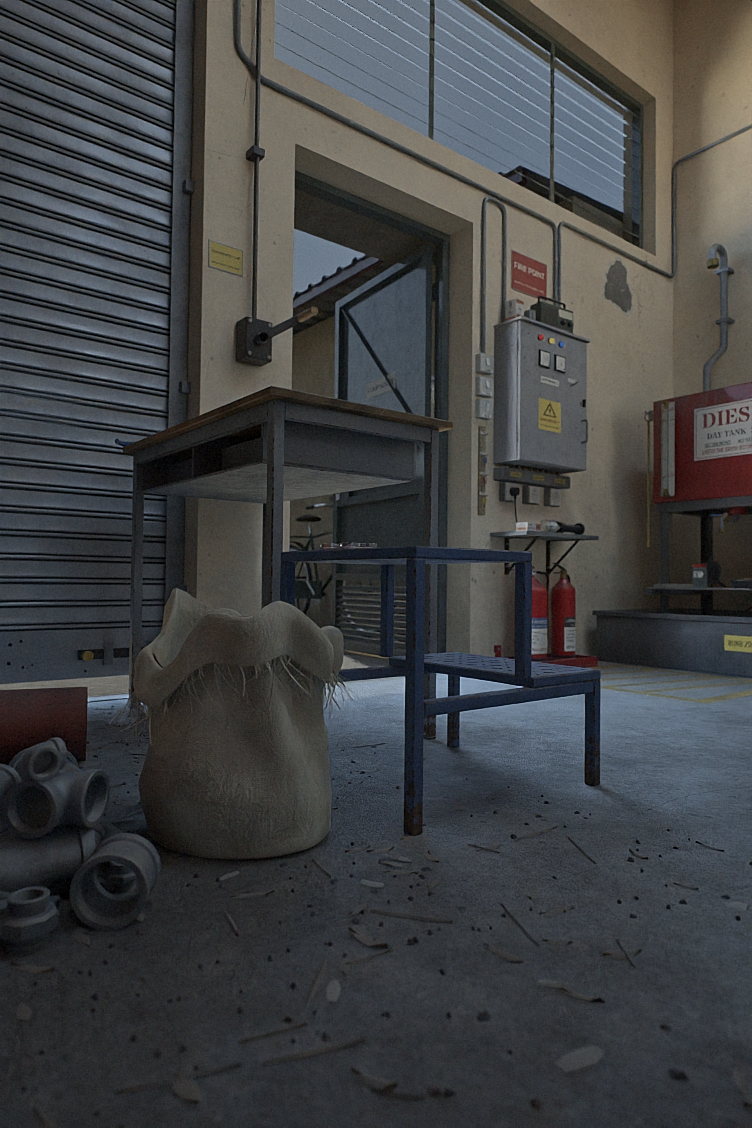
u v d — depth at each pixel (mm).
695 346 4447
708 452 3696
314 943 830
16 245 2333
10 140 2331
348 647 4152
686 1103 581
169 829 1084
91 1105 571
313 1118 560
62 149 2428
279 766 1058
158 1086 593
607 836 1191
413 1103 577
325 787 1153
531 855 1104
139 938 837
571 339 3647
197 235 2639
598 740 1491
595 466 4042
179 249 2658
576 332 3951
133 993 726
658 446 3919
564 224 3867
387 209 3340
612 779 1537
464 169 3430
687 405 3794
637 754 1764
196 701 1088
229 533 2648
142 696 1125
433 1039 658
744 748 1842
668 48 4580
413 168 3230
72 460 2433
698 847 1146
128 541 2554
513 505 3613
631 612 3707
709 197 4400
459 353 3515
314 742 1138
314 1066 620
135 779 1496
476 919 893
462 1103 578
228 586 2643
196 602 1325
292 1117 561
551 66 3982
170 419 2628
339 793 1414
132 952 805
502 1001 719
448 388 3566
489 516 3504
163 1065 619
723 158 4337
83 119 2473
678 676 3259
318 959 795
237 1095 584
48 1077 603
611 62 4190
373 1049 643
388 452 1942
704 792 1449
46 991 727
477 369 3442
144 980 749
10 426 2319
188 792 1059
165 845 1105
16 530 2331
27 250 2357
